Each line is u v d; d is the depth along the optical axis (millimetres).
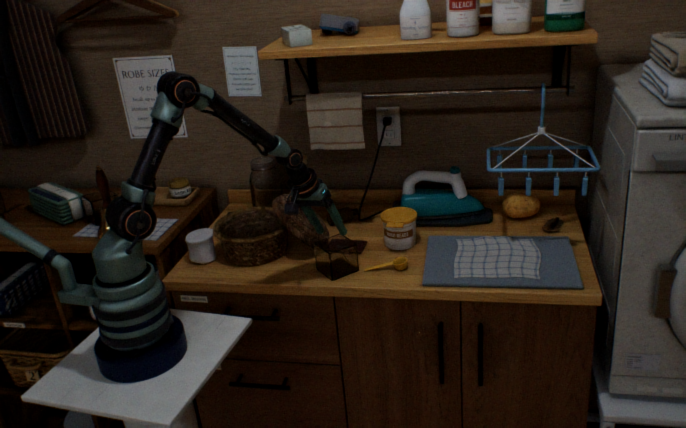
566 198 1822
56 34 1959
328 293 1534
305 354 1651
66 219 1871
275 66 1860
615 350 1457
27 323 1921
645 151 1255
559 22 1412
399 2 1717
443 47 1447
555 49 1680
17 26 1883
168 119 1168
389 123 1818
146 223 1182
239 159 2009
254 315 1586
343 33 1679
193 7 1837
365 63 1803
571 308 1443
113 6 1885
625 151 1336
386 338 1579
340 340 1610
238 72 1889
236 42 1854
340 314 1577
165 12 1786
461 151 1852
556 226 1699
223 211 1998
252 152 1990
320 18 1650
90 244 1741
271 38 1828
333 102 1606
